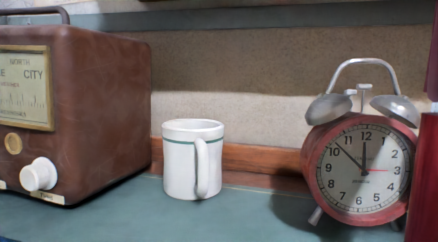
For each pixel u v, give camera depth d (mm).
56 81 265
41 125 275
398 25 360
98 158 311
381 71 373
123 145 351
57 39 258
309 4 382
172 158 328
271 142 429
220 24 420
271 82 416
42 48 258
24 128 290
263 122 428
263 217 294
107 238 252
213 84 441
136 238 252
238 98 433
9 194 338
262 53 413
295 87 407
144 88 382
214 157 334
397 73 369
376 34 369
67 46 262
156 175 409
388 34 365
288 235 262
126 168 361
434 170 142
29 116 284
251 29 412
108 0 470
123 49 333
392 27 362
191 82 451
